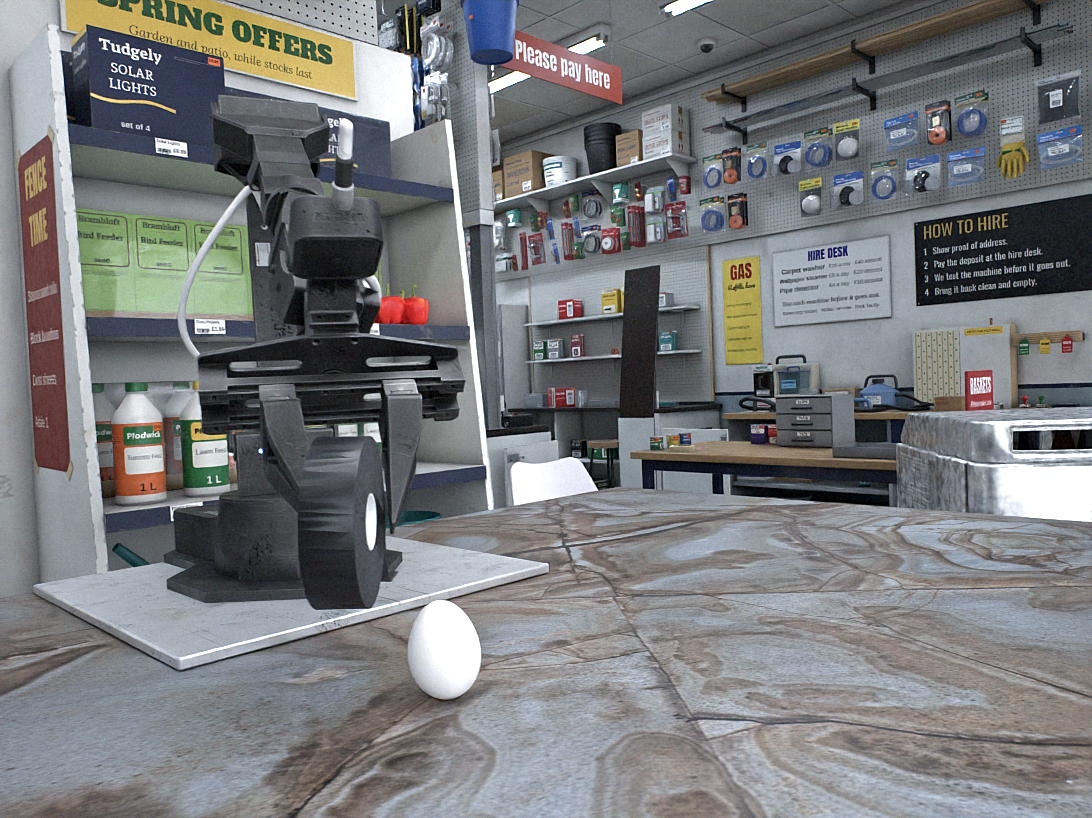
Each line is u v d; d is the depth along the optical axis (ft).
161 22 6.251
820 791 1.212
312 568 1.227
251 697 1.685
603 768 1.312
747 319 19.258
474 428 6.939
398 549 3.025
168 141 5.348
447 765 1.345
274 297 1.802
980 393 9.755
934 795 1.187
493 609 2.274
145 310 5.907
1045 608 2.070
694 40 17.876
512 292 24.873
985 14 14.973
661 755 1.349
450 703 1.609
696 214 20.038
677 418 18.782
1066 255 14.671
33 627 2.285
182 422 5.459
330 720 1.550
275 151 2.336
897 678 1.642
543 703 1.589
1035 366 15.118
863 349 17.365
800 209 18.130
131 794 1.291
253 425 1.590
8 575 5.576
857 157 17.177
